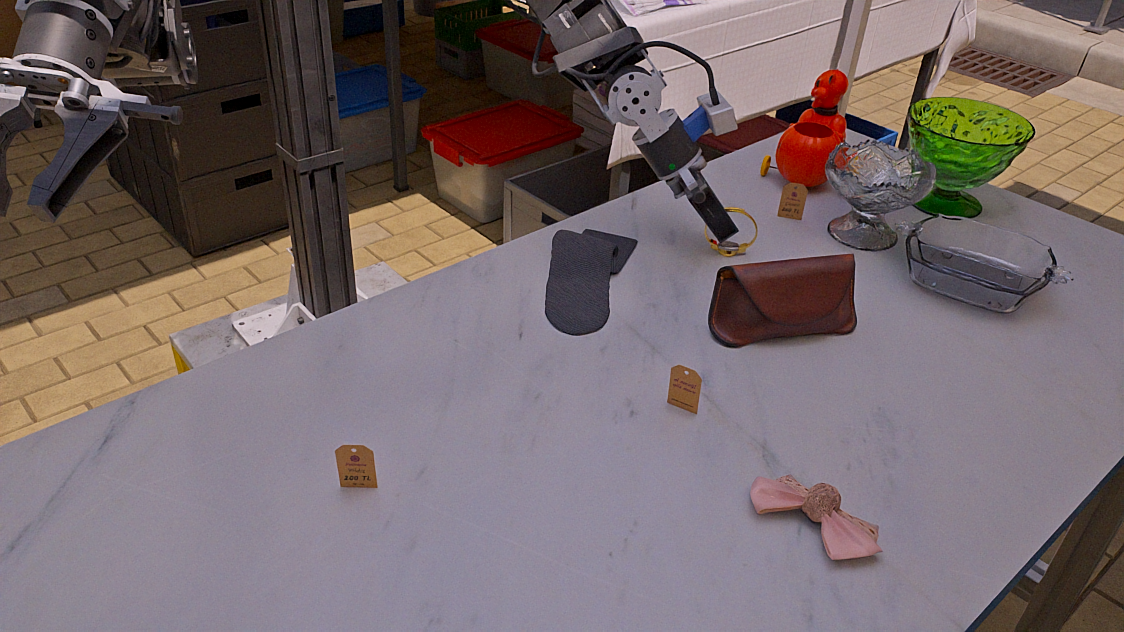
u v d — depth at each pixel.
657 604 0.659
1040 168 3.071
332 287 1.245
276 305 1.423
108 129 0.650
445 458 0.772
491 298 0.971
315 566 0.674
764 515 0.733
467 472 0.759
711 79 0.963
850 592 0.674
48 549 0.677
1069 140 3.275
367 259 2.433
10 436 1.835
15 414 1.889
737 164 1.265
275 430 0.792
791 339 0.932
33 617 0.629
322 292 1.238
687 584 0.674
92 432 0.781
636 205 1.155
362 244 2.495
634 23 1.760
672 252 1.064
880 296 1.004
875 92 3.589
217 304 2.238
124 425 0.789
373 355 0.883
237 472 0.749
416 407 0.823
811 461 0.786
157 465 0.752
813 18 2.136
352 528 0.705
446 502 0.731
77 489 0.727
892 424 0.830
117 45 0.730
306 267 1.226
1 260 2.365
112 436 0.778
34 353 2.054
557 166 2.456
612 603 0.658
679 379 0.818
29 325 2.139
